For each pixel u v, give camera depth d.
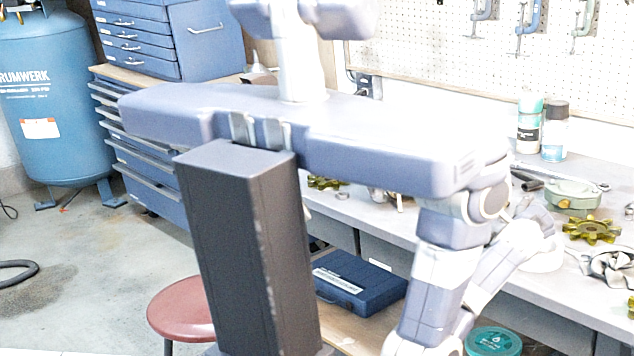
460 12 2.068
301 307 0.970
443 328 0.958
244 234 0.871
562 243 1.444
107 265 3.173
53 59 3.267
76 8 3.869
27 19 3.207
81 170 3.565
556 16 1.840
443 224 0.922
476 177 0.858
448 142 0.765
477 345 1.923
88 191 3.985
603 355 1.352
